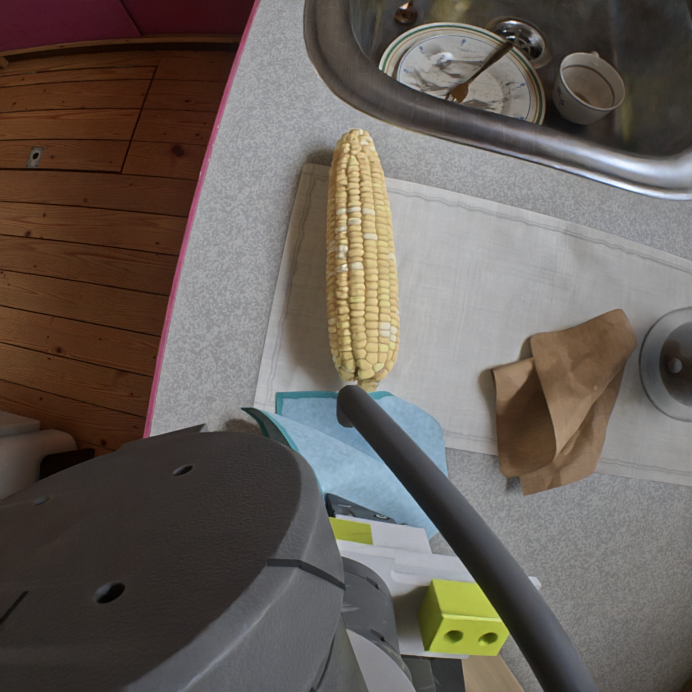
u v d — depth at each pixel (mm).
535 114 433
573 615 297
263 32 324
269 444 59
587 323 286
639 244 300
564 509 301
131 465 65
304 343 315
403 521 290
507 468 292
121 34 1074
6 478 848
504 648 300
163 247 1164
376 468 278
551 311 304
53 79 1209
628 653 292
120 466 66
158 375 322
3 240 1202
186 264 322
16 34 1041
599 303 301
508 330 306
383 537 183
